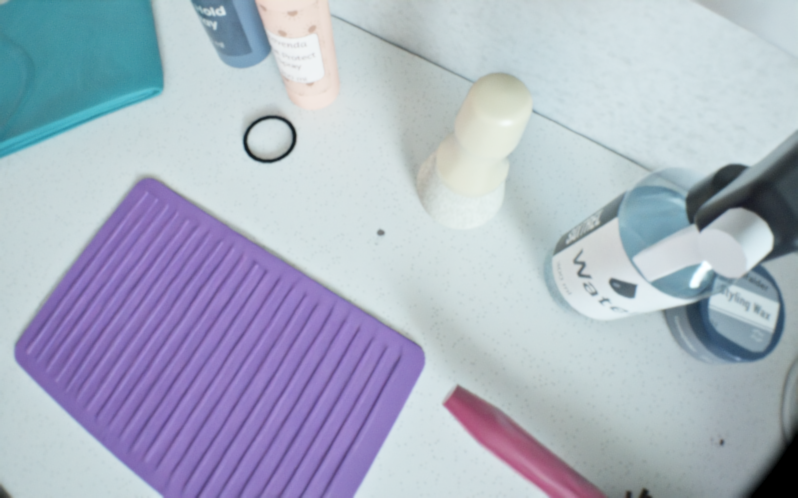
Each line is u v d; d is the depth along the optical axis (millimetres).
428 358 286
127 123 363
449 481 255
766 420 258
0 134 344
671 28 236
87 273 308
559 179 337
